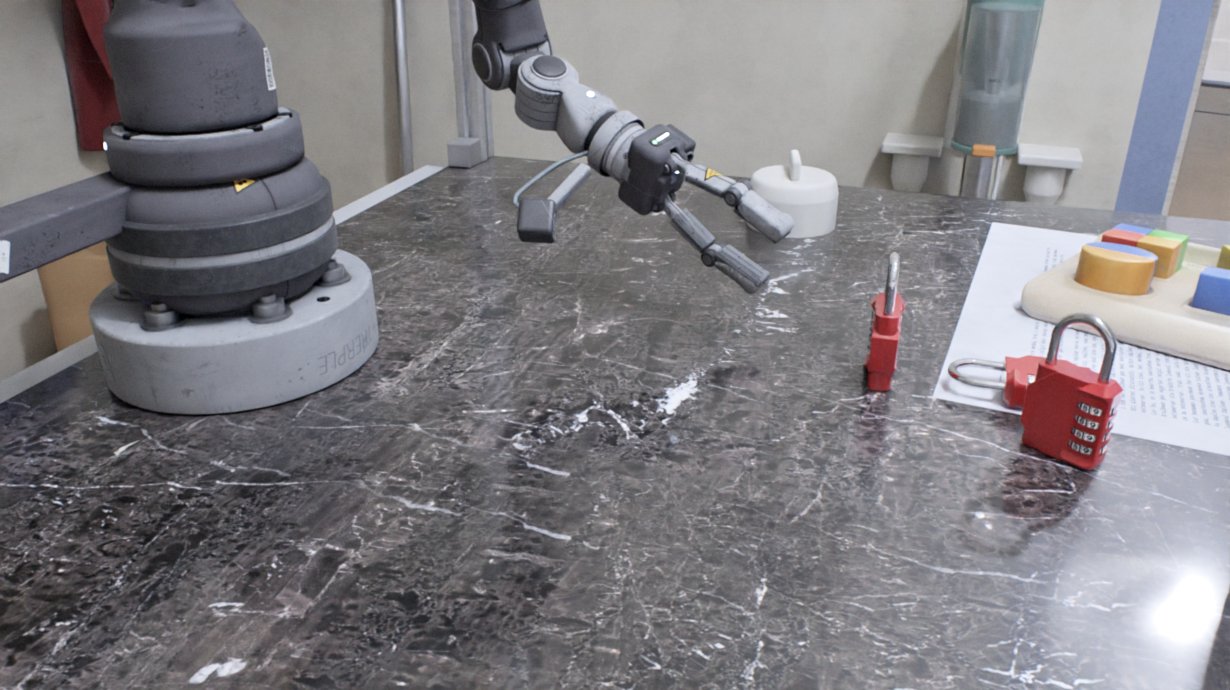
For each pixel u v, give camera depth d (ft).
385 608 1.277
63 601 1.288
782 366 1.928
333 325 1.821
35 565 1.358
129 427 1.717
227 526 1.445
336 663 1.185
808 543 1.401
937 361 1.944
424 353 1.991
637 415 1.750
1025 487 1.528
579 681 1.157
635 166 2.015
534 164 3.385
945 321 2.126
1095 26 3.950
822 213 2.633
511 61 2.155
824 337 2.052
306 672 1.171
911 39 4.233
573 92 2.089
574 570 1.349
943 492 1.518
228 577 1.336
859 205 2.922
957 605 1.275
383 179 5.579
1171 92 3.949
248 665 1.181
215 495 1.520
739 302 2.231
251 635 1.230
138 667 1.177
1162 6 3.831
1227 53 13.554
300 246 1.784
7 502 1.502
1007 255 2.512
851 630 1.234
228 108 1.669
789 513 1.470
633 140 1.992
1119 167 4.144
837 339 2.043
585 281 2.356
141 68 1.607
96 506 1.492
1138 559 1.359
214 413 1.751
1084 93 4.072
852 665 1.177
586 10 4.714
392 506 1.492
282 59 5.480
